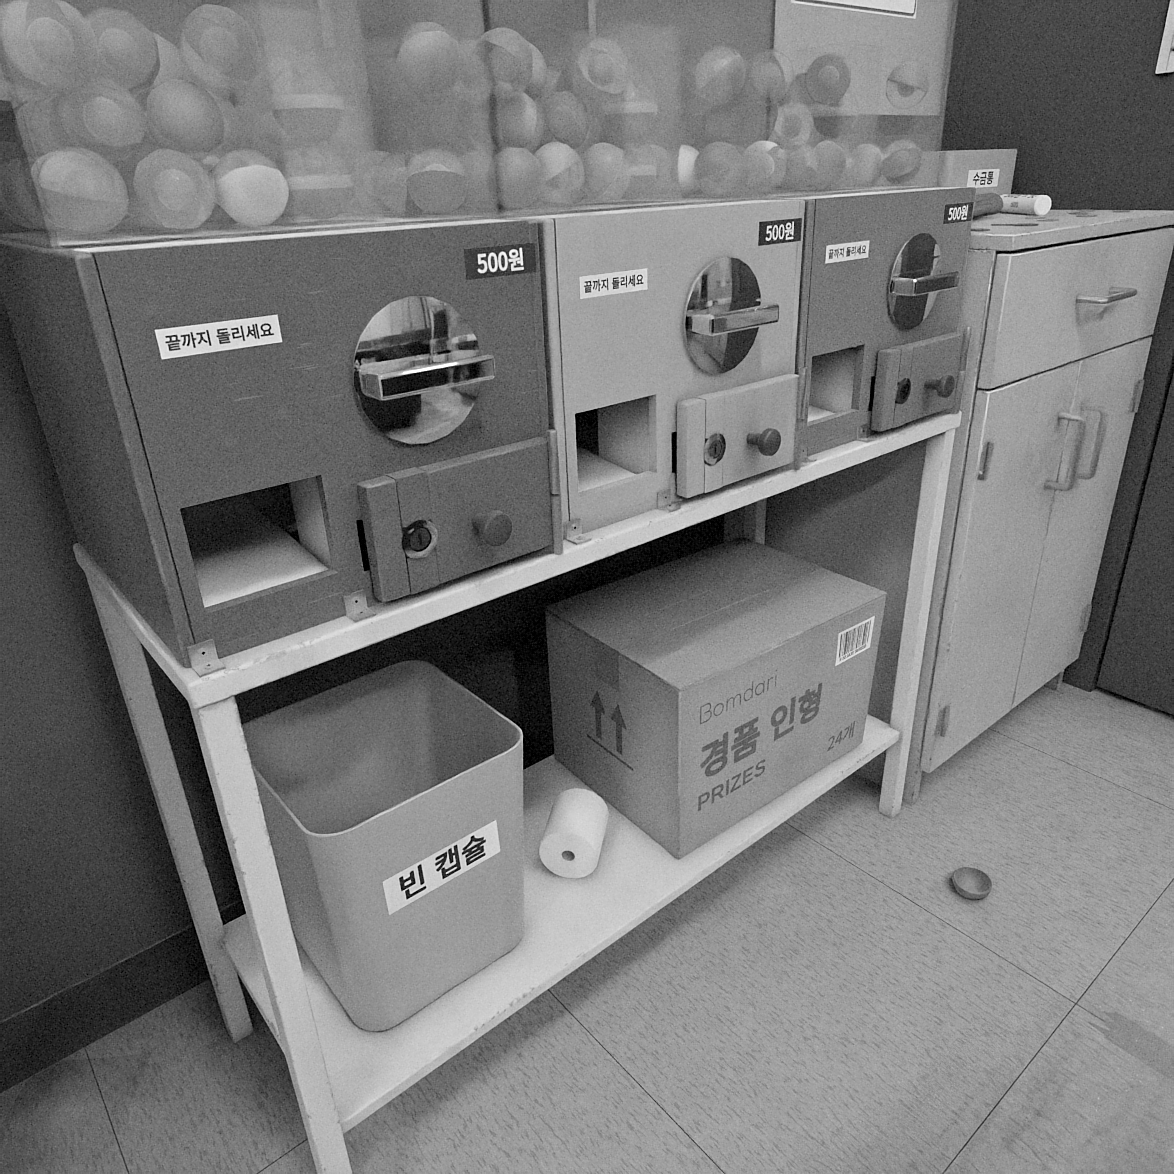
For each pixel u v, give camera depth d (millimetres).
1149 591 1484
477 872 845
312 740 923
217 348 511
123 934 1006
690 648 1016
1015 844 1264
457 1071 972
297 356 543
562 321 664
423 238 572
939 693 1246
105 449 543
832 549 1314
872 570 1269
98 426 538
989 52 1421
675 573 1206
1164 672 1505
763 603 1114
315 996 884
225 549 660
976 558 1180
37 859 918
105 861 966
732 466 820
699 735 985
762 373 834
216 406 521
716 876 1227
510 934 913
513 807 847
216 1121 930
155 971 1045
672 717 964
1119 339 1266
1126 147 1316
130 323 478
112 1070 988
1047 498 1273
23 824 898
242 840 606
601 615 1099
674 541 1419
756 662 1006
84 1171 887
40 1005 966
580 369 690
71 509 736
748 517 1362
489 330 626
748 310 751
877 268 900
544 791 1165
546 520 692
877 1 851
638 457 810
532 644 1284
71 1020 995
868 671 1171
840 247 851
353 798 976
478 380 598
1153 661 1513
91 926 979
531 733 1340
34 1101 957
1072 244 1084
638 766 1052
